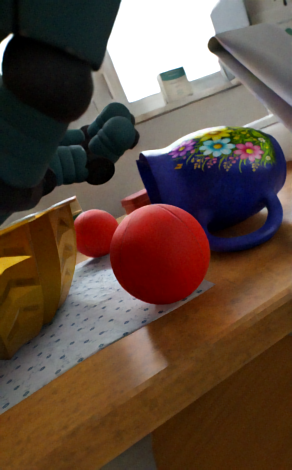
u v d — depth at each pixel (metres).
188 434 0.385
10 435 0.123
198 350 0.126
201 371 0.125
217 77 0.986
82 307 0.228
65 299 0.240
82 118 0.834
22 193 0.065
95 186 0.805
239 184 0.216
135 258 0.147
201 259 0.153
